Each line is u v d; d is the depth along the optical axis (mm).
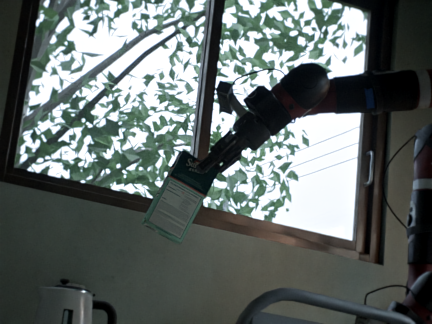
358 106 2676
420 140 2992
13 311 3003
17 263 3037
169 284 3210
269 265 3360
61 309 2808
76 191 3182
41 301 2842
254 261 3341
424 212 2933
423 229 2921
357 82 2673
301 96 2509
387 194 3600
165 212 2457
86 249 3128
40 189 3138
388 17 3794
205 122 3433
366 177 3637
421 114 3728
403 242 3582
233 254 3317
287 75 2534
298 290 1969
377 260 3555
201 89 3490
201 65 3523
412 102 2680
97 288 3116
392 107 2686
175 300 3206
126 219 3199
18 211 3071
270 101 2499
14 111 3158
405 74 2684
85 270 3113
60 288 2830
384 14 3791
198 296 3239
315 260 3431
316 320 3385
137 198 3315
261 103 2493
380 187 3624
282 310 3344
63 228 3114
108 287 3130
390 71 2701
